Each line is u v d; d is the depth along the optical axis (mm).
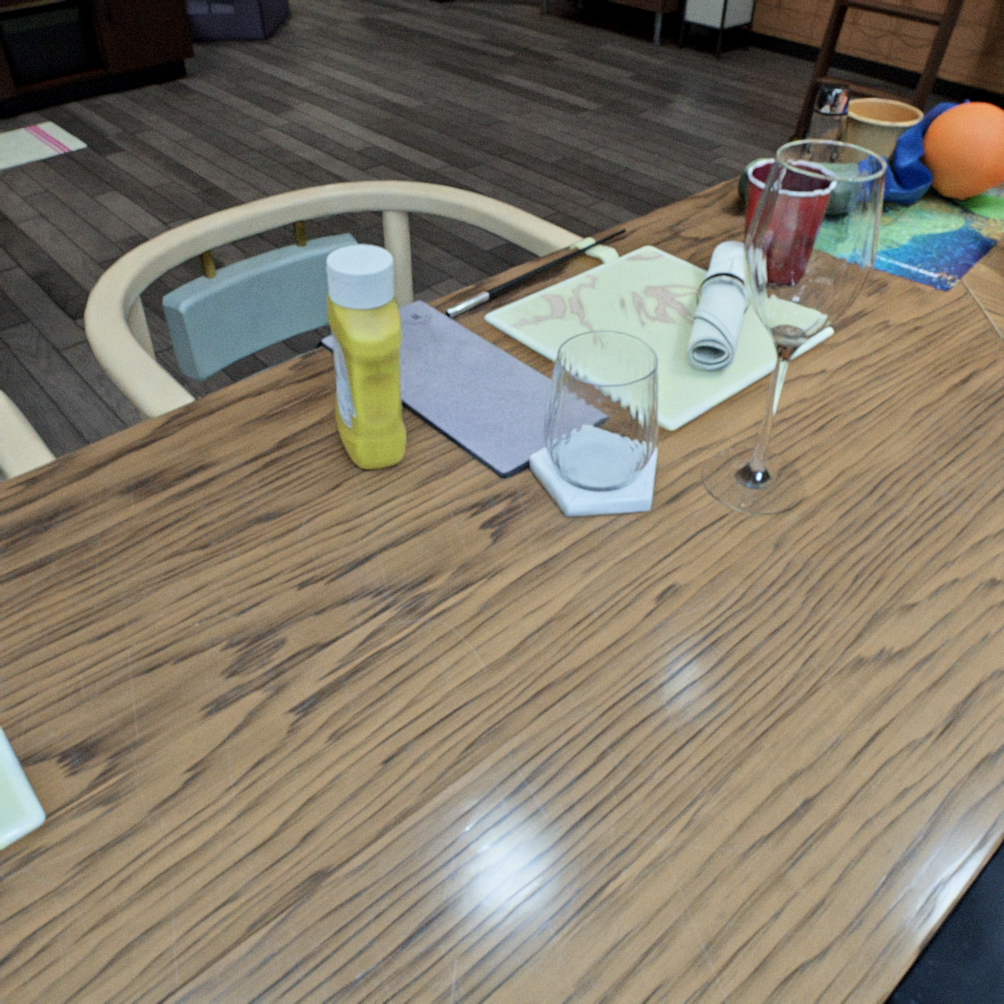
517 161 3113
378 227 2700
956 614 464
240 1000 322
